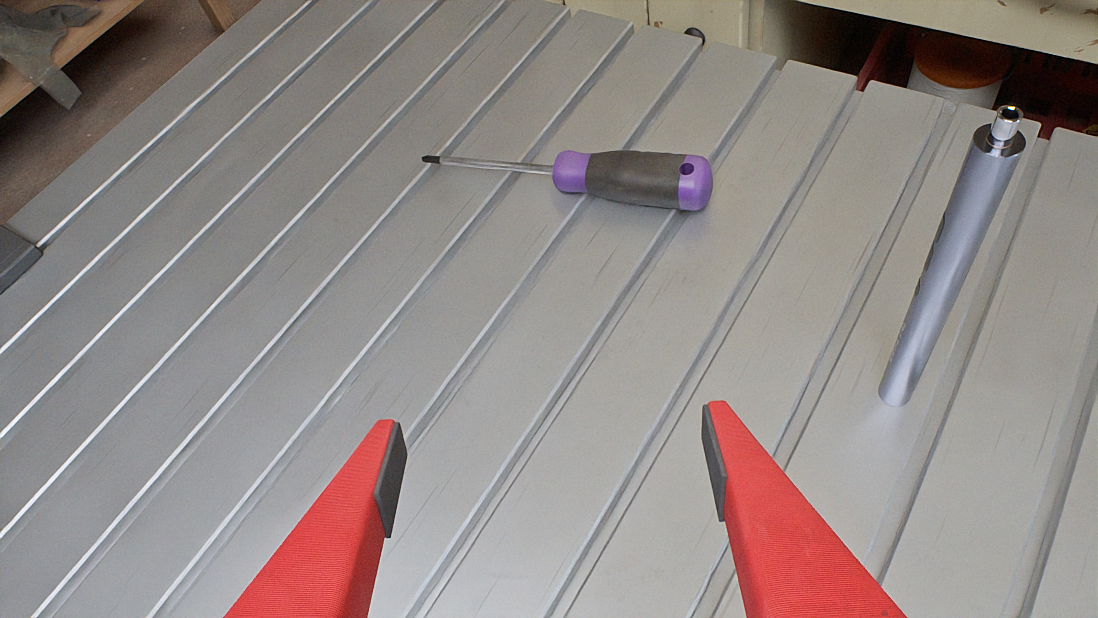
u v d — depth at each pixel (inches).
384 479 5.89
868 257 17.70
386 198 21.21
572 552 14.93
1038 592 13.21
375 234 20.84
